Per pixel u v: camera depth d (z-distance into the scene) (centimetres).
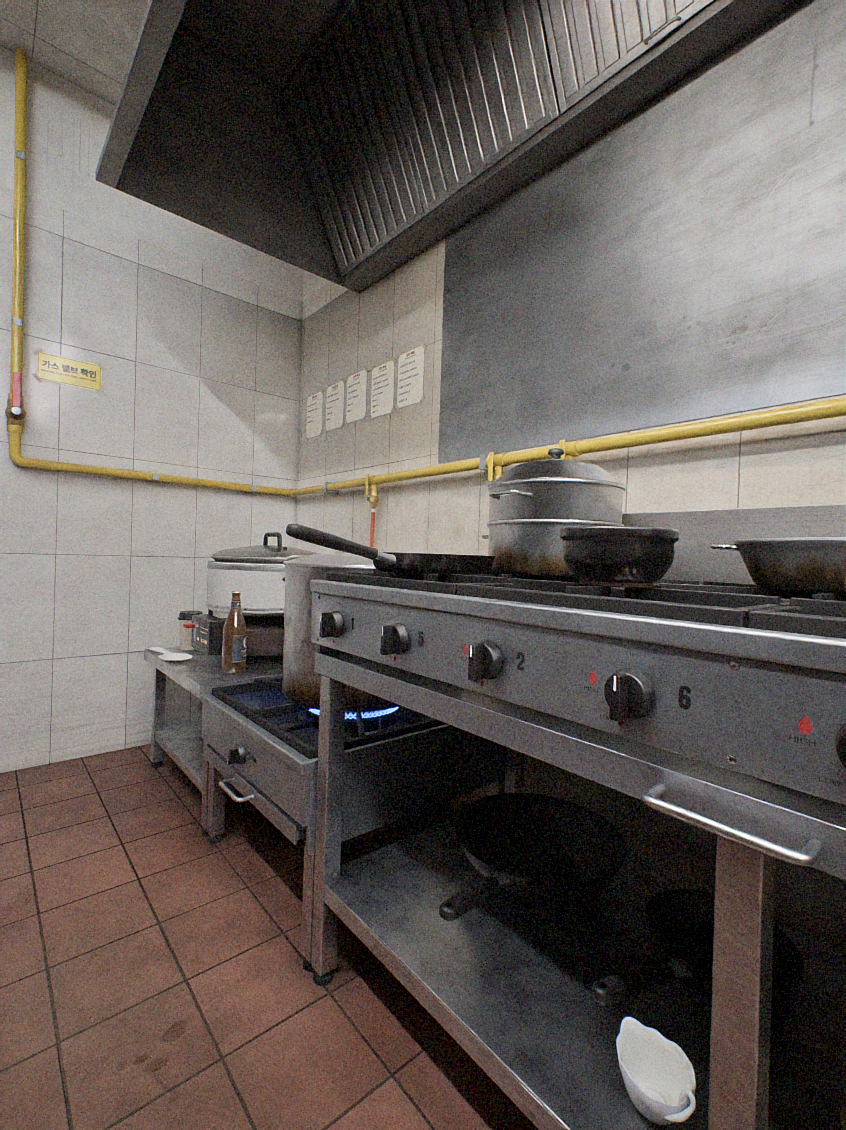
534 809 121.2
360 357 220.1
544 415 147.0
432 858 109.9
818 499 98.9
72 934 112.3
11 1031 89.9
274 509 254.5
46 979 100.7
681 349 118.5
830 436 97.7
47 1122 76.1
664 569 62.1
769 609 46.7
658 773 49.2
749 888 45.3
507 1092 65.6
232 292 238.5
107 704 210.5
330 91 179.0
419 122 161.9
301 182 202.3
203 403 231.4
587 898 98.7
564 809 119.3
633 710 49.2
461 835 107.7
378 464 208.6
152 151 168.4
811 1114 61.6
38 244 192.2
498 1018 72.5
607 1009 74.6
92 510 205.2
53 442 196.5
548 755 58.7
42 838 148.2
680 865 116.8
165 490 222.3
